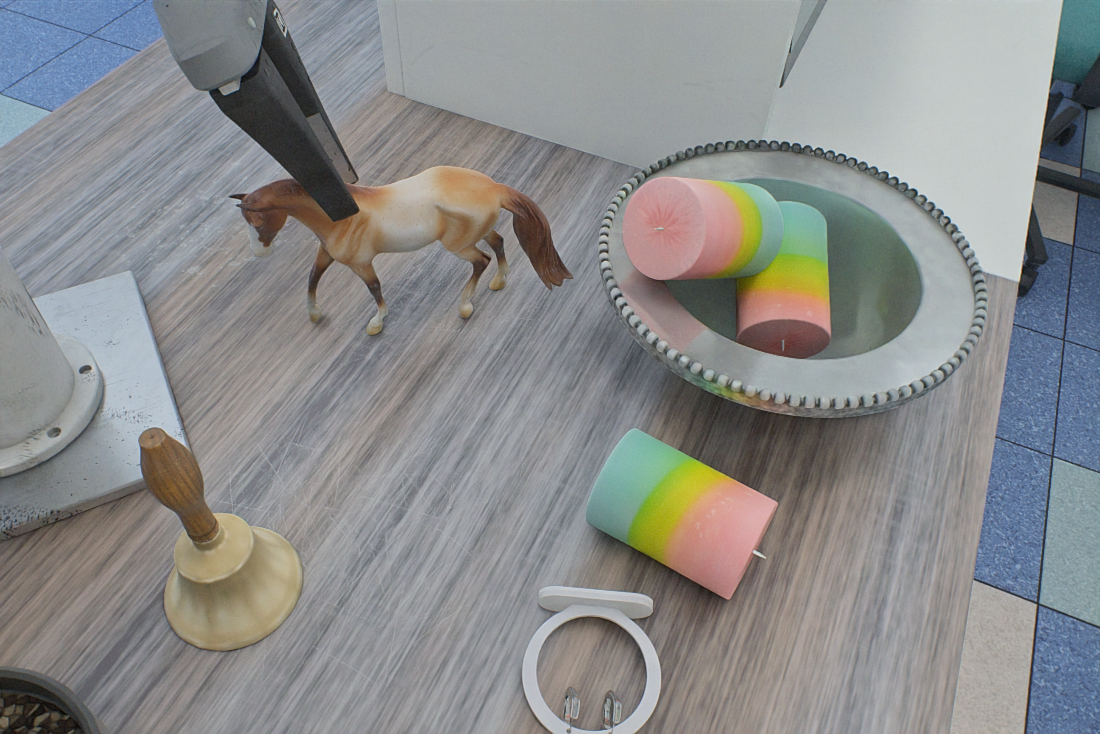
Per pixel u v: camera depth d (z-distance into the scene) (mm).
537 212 640
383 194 601
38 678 399
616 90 782
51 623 526
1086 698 1279
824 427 640
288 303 702
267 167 812
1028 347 1724
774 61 702
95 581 544
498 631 532
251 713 496
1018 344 1728
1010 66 969
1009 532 1454
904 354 564
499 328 692
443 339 683
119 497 580
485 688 510
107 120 851
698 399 653
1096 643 1334
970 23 1027
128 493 582
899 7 1046
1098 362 1704
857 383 547
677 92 758
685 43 723
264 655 518
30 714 402
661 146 804
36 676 400
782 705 509
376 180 805
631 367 670
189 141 834
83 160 810
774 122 885
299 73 548
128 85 890
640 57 750
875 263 669
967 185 829
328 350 671
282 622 530
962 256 626
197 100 877
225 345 671
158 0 454
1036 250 1758
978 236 782
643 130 800
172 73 906
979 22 1029
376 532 573
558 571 559
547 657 523
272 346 672
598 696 509
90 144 826
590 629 535
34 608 532
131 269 721
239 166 812
